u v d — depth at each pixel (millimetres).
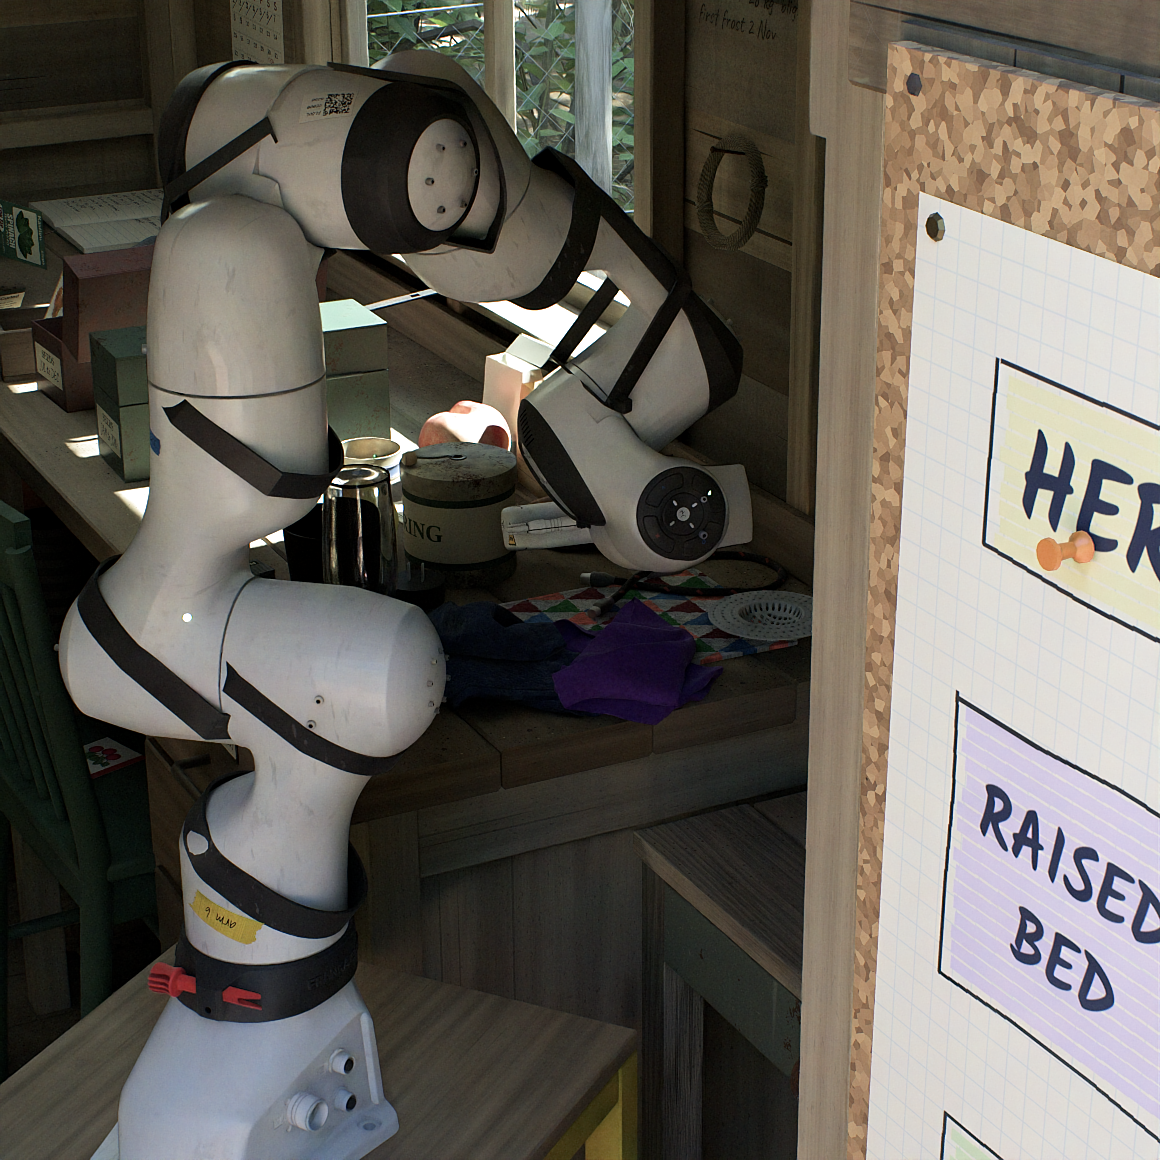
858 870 854
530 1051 1820
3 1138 1724
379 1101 1741
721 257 2468
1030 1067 786
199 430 1532
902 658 806
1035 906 768
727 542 2006
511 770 2015
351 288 3225
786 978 1812
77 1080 1790
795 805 2042
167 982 1663
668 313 1848
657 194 2495
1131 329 679
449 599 2299
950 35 738
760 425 2456
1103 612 712
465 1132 1726
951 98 730
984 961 797
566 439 1866
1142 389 680
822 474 926
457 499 2288
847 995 978
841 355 899
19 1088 1781
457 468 2301
